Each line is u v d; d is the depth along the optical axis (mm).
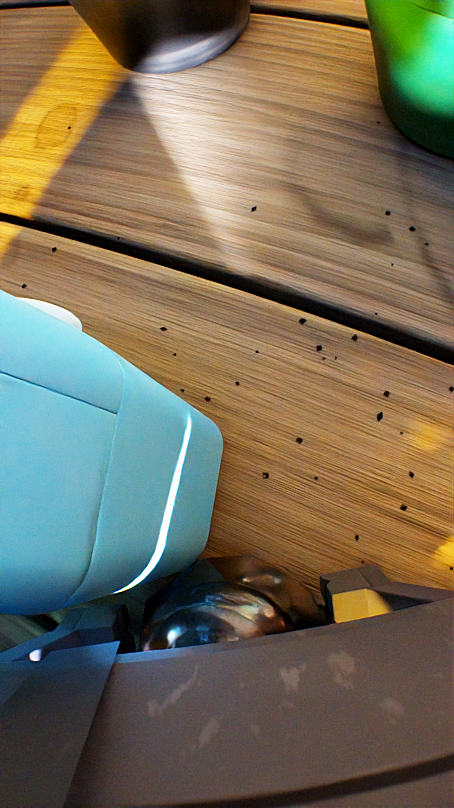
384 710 54
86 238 188
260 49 181
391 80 137
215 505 150
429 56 113
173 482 106
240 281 168
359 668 64
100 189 181
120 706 62
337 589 115
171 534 109
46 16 216
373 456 143
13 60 212
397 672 61
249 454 151
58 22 212
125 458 82
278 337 156
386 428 144
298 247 160
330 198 161
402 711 53
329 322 154
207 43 173
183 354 161
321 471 145
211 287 164
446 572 133
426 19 101
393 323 150
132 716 60
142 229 174
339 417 147
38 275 180
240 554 146
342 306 154
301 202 163
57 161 190
